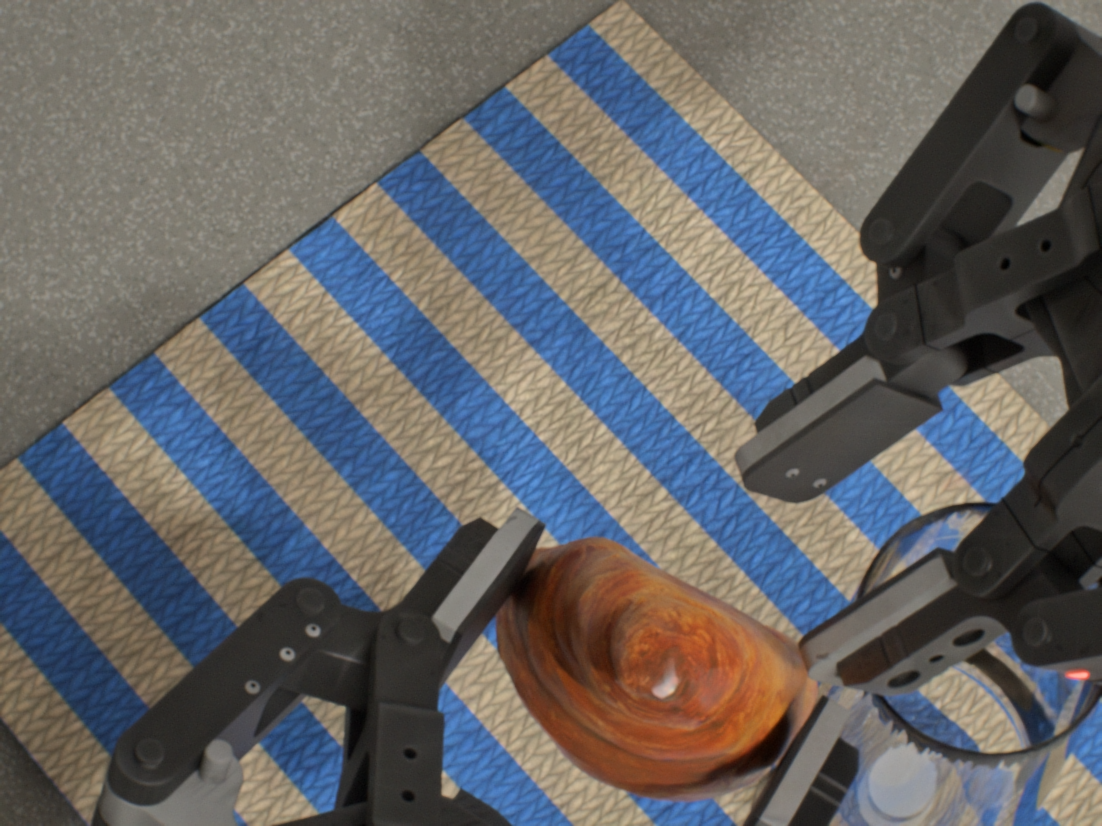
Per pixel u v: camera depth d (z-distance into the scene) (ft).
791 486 1.755
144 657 2.414
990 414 2.517
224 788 1.553
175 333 2.544
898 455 2.500
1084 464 1.529
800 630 2.436
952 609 1.612
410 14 2.676
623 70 2.643
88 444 2.488
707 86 2.638
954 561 1.598
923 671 1.652
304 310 2.542
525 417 2.506
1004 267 1.604
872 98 2.652
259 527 2.462
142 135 2.621
